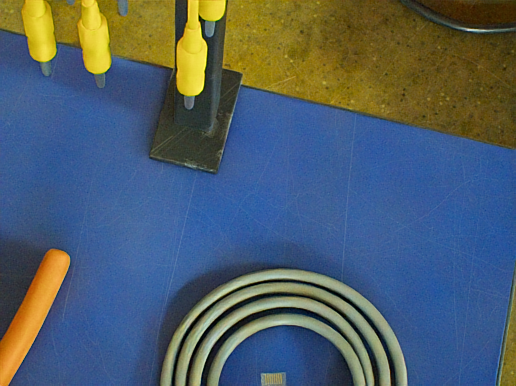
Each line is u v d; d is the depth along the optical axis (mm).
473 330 625
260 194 645
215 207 641
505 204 651
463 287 633
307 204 645
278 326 620
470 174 656
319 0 1557
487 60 1541
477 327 626
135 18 1532
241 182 647
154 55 1515
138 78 666
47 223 633
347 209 645
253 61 1520
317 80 1516
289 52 1528
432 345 621
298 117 663
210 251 632
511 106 1519
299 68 1521
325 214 643
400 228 643
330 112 665
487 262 639
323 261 634
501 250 642
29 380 603
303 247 636
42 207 636
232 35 1532
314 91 1510
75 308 617
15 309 615
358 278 632
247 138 657
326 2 1557
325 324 615
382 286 631
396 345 614
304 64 1523
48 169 644
